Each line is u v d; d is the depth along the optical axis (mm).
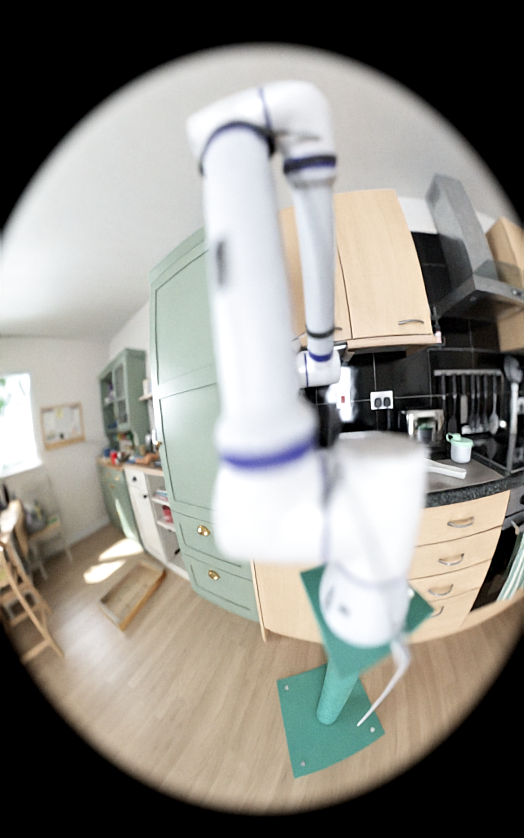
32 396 995
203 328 746
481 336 564
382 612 188
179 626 859
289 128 125
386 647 168
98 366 1924
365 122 263
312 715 384
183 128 305
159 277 819
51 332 1112
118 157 280
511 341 378
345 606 224
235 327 186
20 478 803
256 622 921
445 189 325
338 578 250
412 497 170
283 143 152
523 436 378
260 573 708
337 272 655
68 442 1484
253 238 160
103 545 1494
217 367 733
